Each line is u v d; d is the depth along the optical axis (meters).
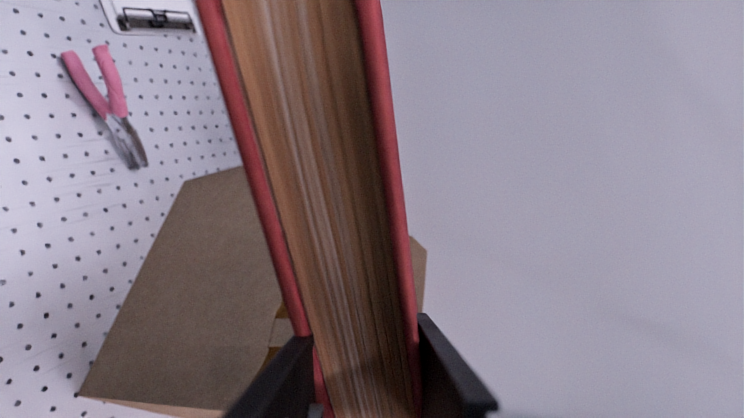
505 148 0.590
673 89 0.487
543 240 0.597
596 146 0.538
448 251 0.668
